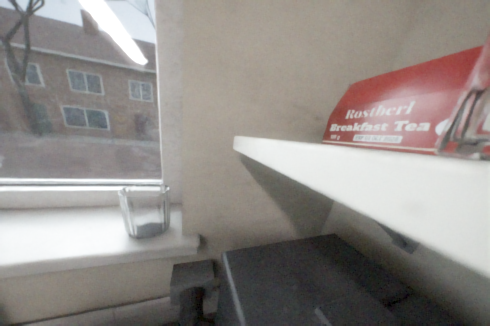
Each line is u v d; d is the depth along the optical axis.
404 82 0.116
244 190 0.262
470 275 0.168
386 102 0.124
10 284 0.221
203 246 0.288
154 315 0.303
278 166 0.083
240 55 0.184
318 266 0.180
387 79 0.128
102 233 0.249
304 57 0.203
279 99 0.217
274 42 0.188
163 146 0.312
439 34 0.197
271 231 0.321
